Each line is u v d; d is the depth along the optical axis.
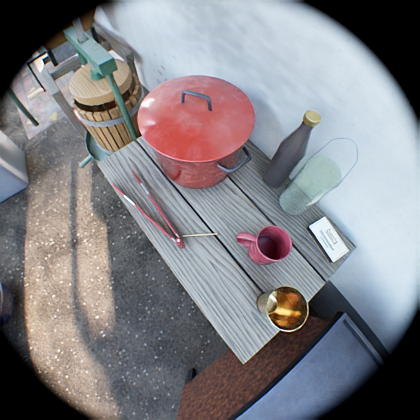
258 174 0.620
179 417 0.585
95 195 1.377
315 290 0.506
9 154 1.254
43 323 1.089
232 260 0.531
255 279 0.515
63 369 1.005
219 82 0.509
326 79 0.370
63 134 1.563
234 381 0.592
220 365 0.787
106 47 0.965
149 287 1.180
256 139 0.676
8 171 1.189
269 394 0.404
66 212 1.332
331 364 0.443
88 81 0.674
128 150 0.645
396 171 0.360
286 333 0.641
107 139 0.830
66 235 1.278
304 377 0.435
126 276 1.199
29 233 1.277
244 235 0.471
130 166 0.625
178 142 0.437
